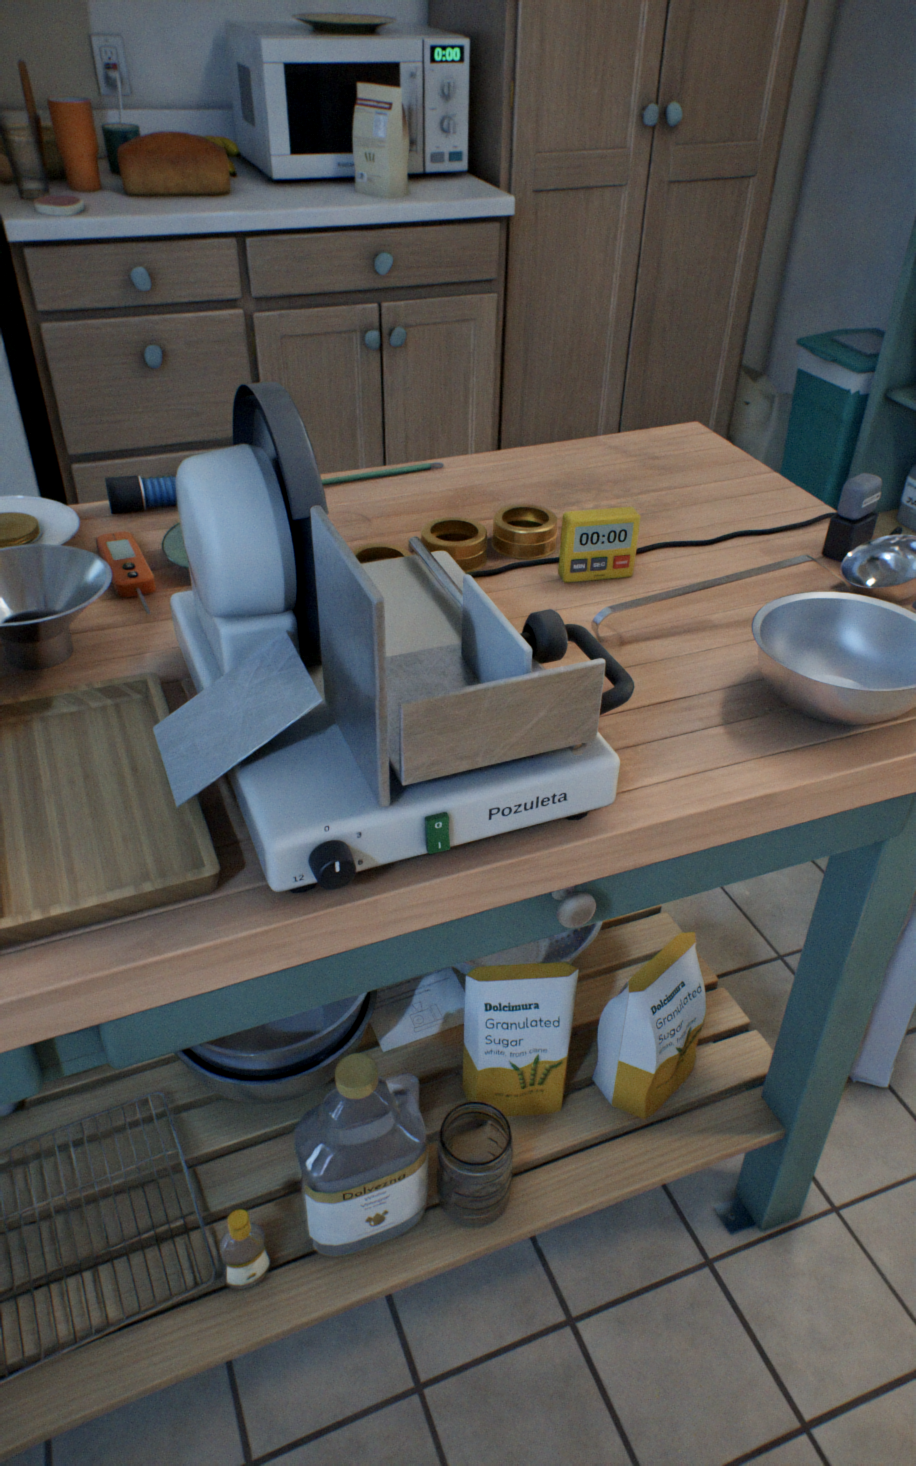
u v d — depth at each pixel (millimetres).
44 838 771
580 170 2697
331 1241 1213
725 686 962
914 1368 1378
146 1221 1269
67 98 2385
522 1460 1283
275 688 767
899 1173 1584
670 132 2732
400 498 1261
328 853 698
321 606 749
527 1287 1437
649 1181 1322
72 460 2526
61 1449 1287
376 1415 1315
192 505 763
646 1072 1337
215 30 2697
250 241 2393
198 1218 1254
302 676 761
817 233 3495
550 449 1390
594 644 802
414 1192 1220
